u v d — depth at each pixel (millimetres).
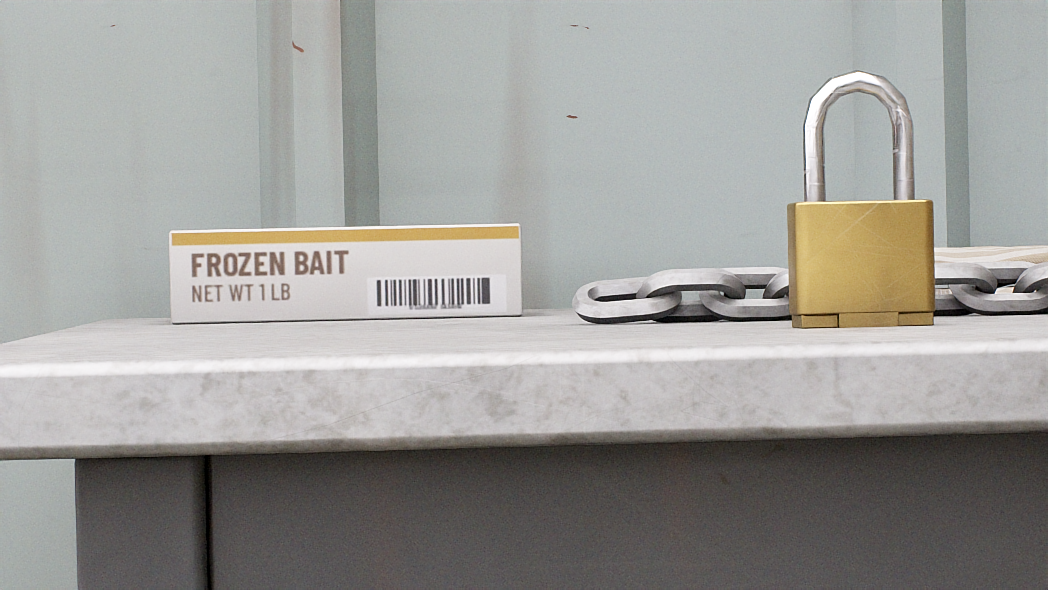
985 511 710
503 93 1291
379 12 1285
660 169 1298
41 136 1272
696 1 1299
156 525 683
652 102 1297
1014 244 1314
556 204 1294
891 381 659
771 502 705
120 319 1231
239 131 1280
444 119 1289
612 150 1296
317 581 695
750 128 1302
